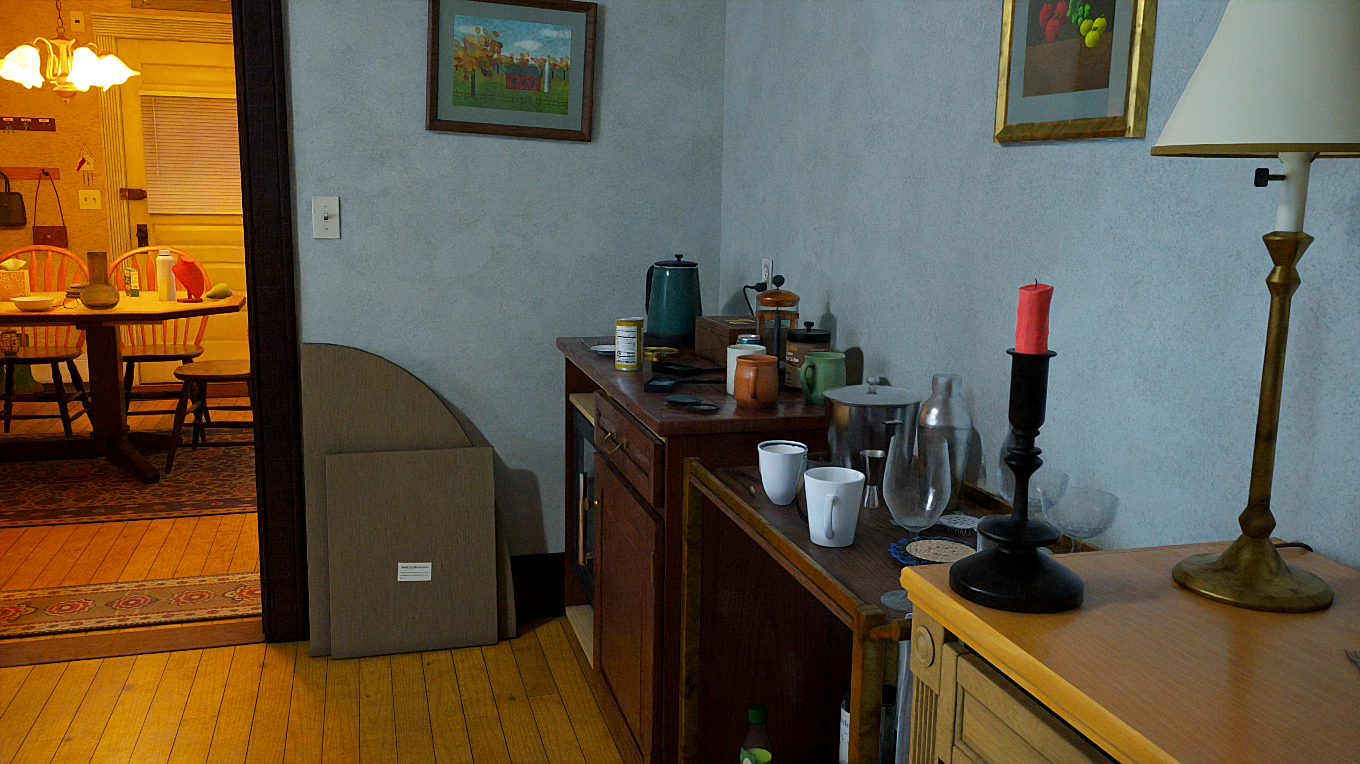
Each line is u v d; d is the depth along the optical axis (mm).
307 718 2806
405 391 3176
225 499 4625
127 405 5805
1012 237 1903
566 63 3195
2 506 4490
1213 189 1459
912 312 2252
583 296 3337
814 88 2695
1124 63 1596
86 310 4651
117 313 4597
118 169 6803
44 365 6875
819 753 2036
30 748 2651
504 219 3237
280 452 3160
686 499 2072
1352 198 1260
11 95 6608
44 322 4742
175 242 6977
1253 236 1397
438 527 3194
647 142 3311
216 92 6892
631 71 3264
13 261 4943
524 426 3355
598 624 2724
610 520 2552
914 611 1226
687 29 3287
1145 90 1567
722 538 2200
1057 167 1776
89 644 3212
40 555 3951
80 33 6648
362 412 3149
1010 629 1055
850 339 2540
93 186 6799
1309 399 1323
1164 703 912
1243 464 1424
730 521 2198
